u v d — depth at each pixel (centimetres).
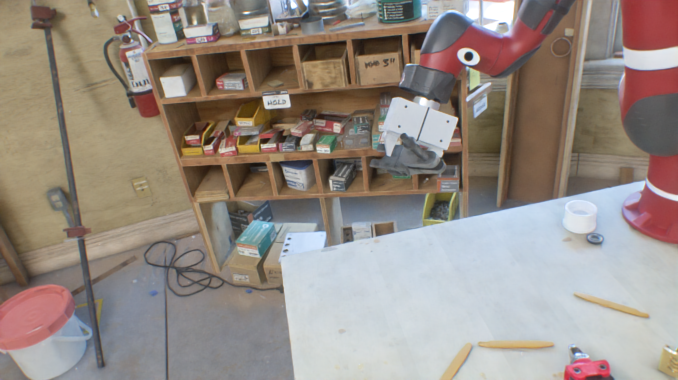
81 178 266.5
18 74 236.8
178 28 209.2
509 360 90.3
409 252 118.7
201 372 208.9
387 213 284.5
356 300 108.0
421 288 108.3
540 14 99.7
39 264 279.2
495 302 102.1
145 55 205.4
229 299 243.4
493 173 300.5
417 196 294.6
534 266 109.1
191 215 291.1
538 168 263.5
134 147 266.6
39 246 277.2
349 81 200.5
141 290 258.0
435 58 104.9
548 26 100.9
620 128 268.6
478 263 112.3
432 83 105.2
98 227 281.3
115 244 285.9
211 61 216.7
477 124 290.0
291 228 264.8
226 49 199.0
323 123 229.7
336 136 225.5
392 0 182.5
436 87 105.1
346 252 121.9
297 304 109.4
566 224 117.7
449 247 118.2
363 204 295.3
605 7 241.6
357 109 236.5
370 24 192.7
